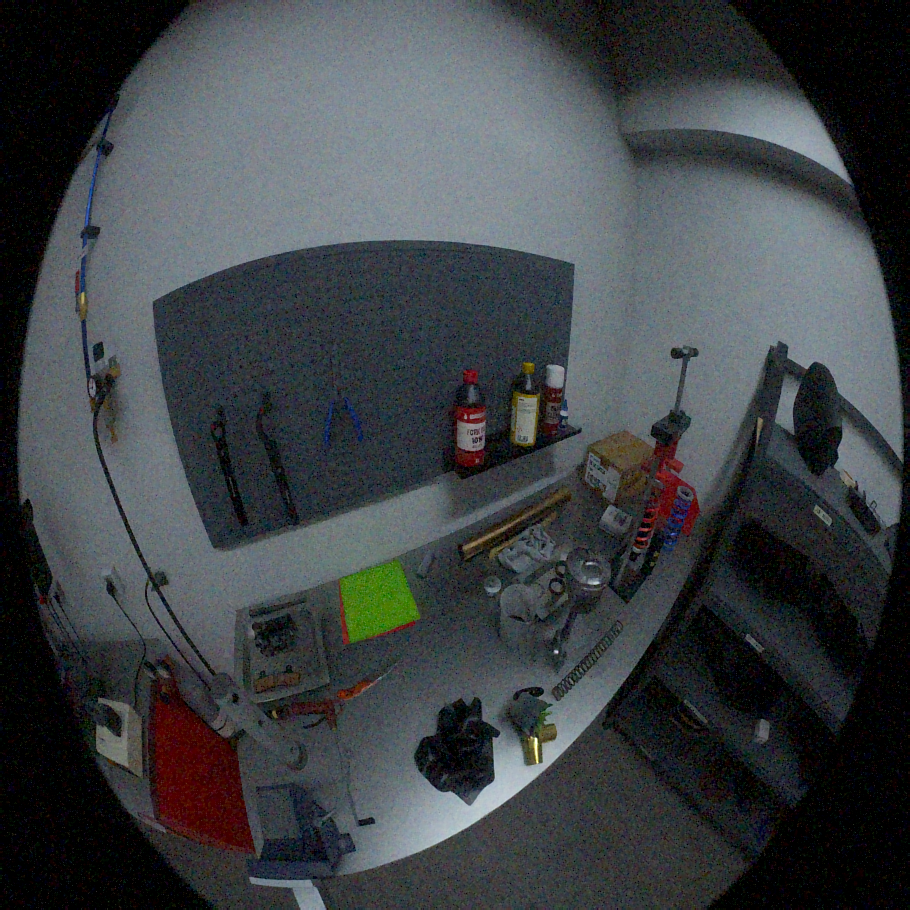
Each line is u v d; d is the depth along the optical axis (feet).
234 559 1.967
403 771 1.297
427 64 1.393
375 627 2.222
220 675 0.812
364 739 1.445
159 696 0.961
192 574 1.716
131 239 0.662
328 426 1.934
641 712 3.012
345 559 2.641
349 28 0.924
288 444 1.950
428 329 2.278
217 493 1.691
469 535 3.231
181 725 1.205
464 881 1.578
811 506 0.864
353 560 2.696
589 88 2.109
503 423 3.062
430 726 1.586
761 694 1.342
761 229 1.530
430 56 1.361
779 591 1.457
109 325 0.727
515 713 1.420
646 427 4.171
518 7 1.277
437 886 1.494
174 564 1.573
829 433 0.749
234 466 1.733
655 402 3.930
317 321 1.794
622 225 3.207
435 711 1.682
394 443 2.458
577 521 3.368
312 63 0.972
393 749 1.419
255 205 1.283
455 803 1.135
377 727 1.537
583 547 1.672
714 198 2.047
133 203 0.541
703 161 1.935
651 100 1.864
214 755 1.507
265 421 1.794
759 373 2.168
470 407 2.380
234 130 0.915
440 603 2.491
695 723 2.371
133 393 1.057
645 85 1.795
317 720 1.480
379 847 0.824
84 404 0.636
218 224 1.165
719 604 1.788
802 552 1.526
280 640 1.801
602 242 3.095
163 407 1.284
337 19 0.818
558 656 1.841
